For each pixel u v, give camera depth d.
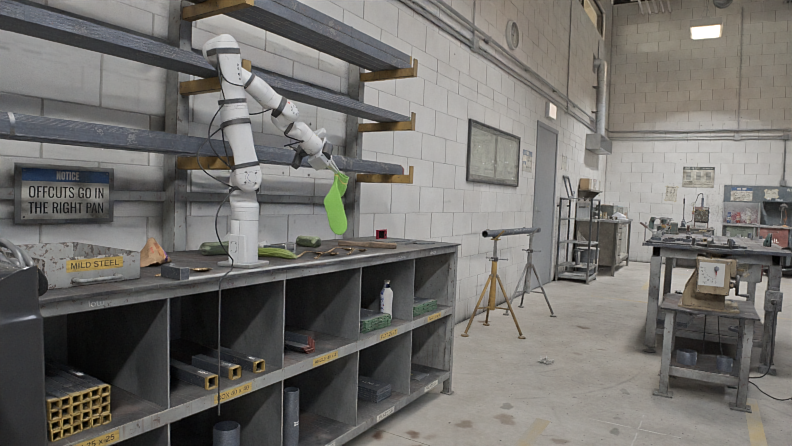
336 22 2.407
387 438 2.394
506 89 5.403
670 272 5.452
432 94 4.019
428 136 4.003
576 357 3.772
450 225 4.432
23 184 1.613
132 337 1.482
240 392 1.620
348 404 2.212
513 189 5.768
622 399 2.963
